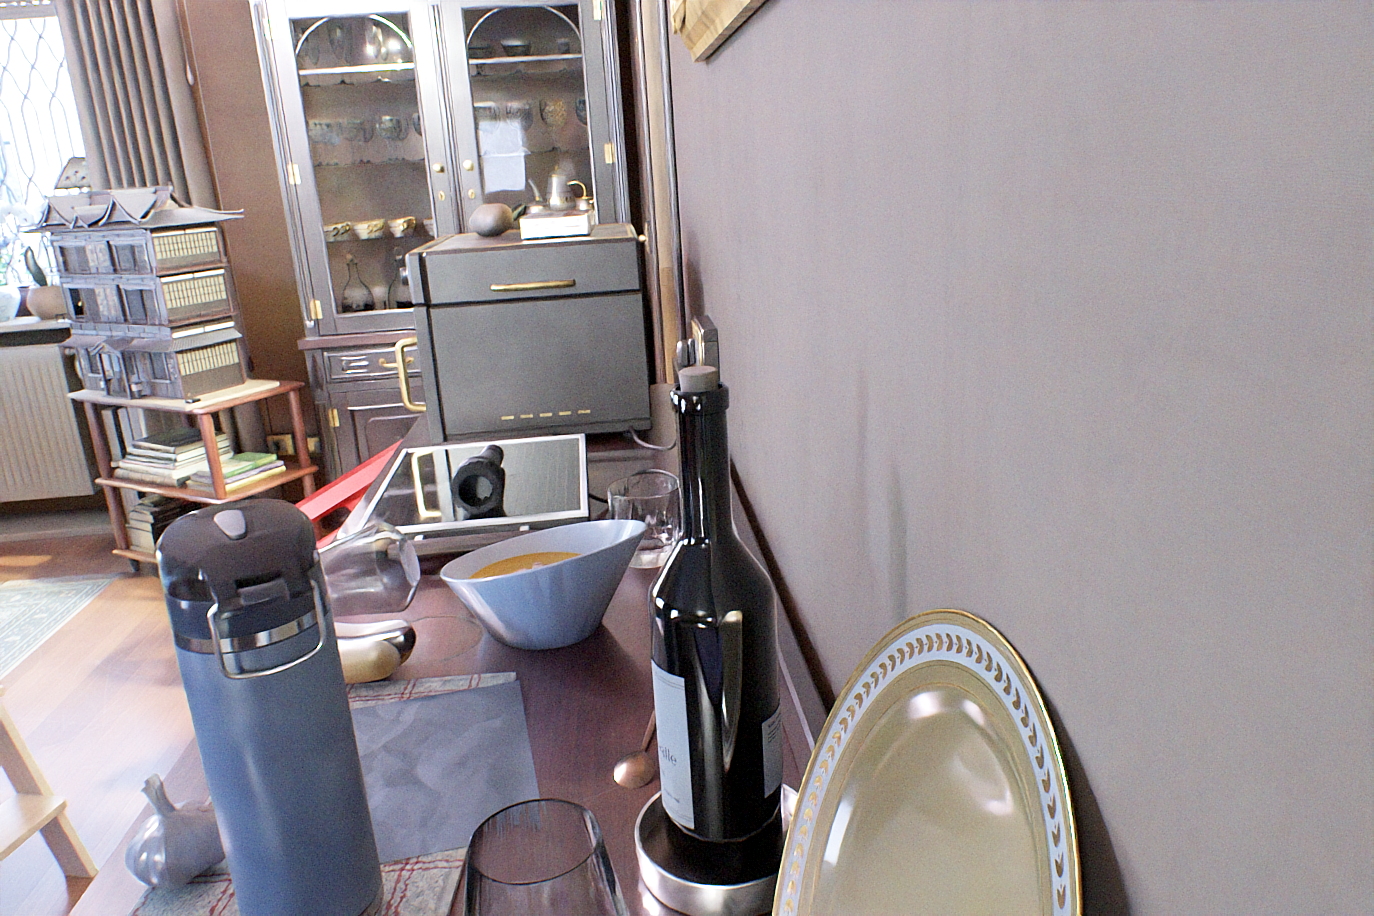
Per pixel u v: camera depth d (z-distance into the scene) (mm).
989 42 348
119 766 2393
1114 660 293
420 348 1520
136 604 3329
